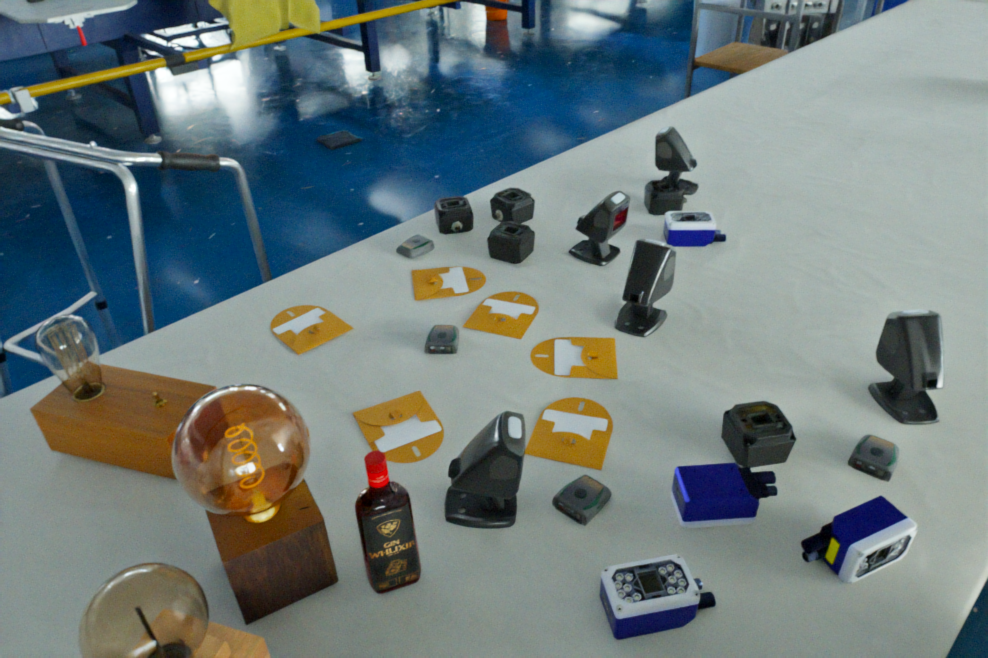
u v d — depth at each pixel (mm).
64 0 3138
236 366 1102
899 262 1302
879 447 904
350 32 6140
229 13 3286
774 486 822
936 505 851
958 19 2737
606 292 1245
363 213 3326
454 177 3632
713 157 1718
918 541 811
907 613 739
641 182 1614
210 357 1120
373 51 4908
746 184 1587
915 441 939
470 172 3678
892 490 873
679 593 715
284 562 729
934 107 1957
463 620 744
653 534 827
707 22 4967
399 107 4526
